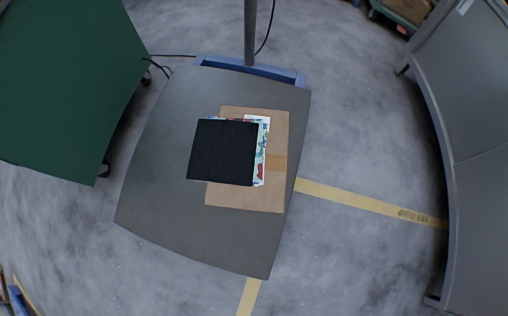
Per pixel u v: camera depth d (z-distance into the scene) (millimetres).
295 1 903
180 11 855
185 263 559
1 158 123
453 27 266
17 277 386
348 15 903
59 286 469
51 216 554
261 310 528
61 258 512
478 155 314
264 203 484
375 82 754
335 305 531
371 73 768
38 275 453
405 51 616
